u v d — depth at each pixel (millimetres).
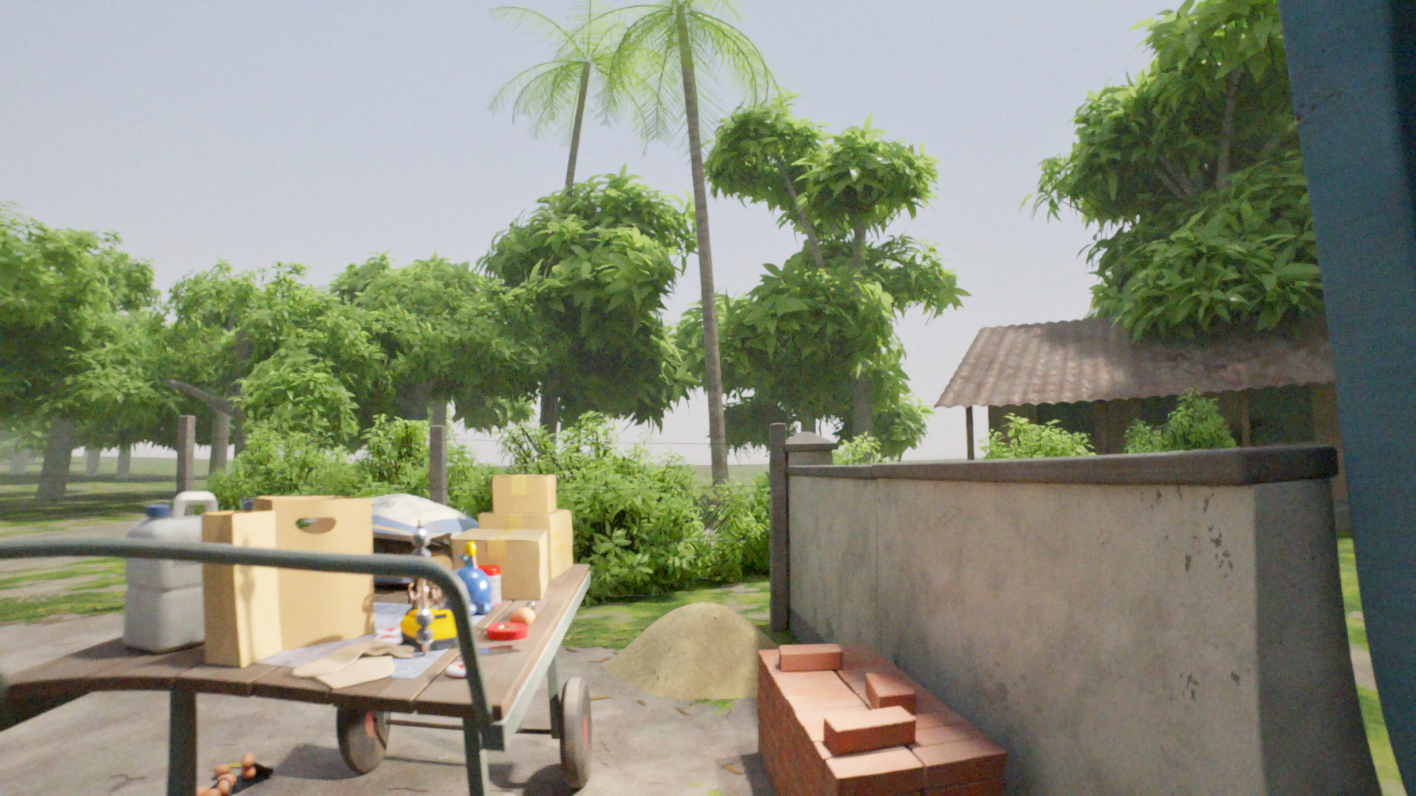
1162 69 10658
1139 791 1030
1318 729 815
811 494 3802
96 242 9746
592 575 5295
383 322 13199
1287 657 823
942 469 2008
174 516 1045
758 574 6799
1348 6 785
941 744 1450
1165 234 11987
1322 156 810
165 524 995
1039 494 1490
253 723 2268
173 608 976
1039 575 1470
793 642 3960
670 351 17443
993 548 1709
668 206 17480
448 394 17105
